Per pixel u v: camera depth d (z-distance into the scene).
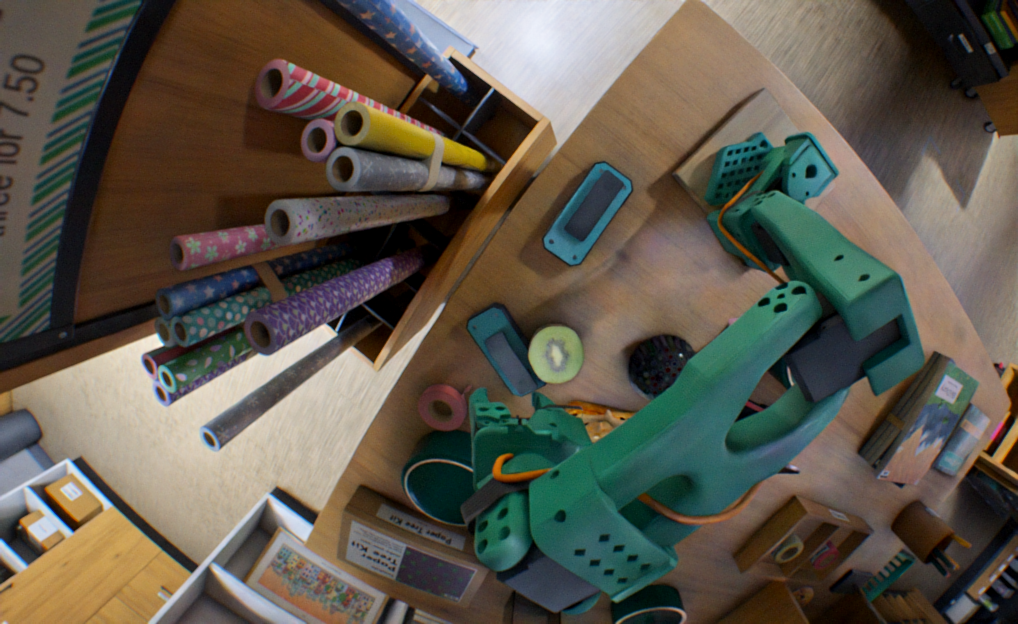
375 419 0.342
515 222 0.340
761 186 0.290
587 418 0.351
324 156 0.244
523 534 0.095
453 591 0.329
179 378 0.243
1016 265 1.442
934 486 0.500
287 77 0.230
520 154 0.649
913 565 1.743
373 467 0.348
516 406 0.361
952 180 1.284
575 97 1.052
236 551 0.780
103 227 0.175
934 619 1.386
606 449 0.112
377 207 0.396
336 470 1.079
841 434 0.428
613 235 0.353
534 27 1.010
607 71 1.054
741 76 0.351
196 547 1.002
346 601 0.913
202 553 1.010
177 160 0.244
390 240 0.650
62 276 0.135
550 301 0.353
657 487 0.122
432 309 0.880
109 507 0.783
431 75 0.514
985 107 1.163
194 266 0.243
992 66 0.903
